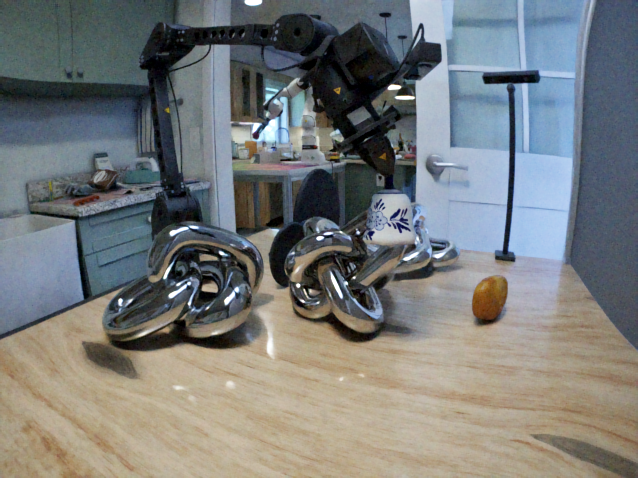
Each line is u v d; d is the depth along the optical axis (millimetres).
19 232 1228
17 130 1253
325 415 380
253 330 582
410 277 796
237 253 608
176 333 566
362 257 578
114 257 1287
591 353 424
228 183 1832
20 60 1006
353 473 291
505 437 307
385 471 290
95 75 1303
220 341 546
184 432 343
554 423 312
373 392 417
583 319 523
